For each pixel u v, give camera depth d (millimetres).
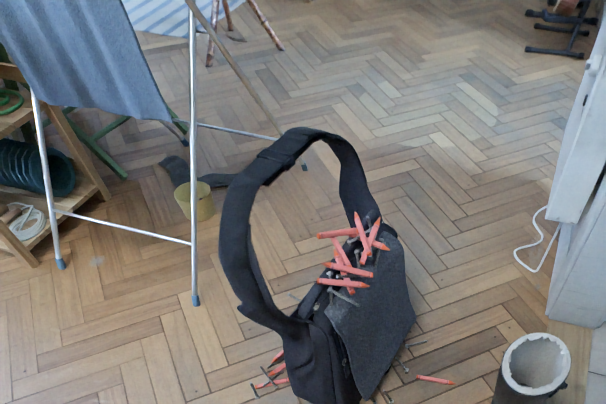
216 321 1191
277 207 1453
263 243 1359
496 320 1195
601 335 1163
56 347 1142
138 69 915
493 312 1210
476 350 1140
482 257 1327
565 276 1072
